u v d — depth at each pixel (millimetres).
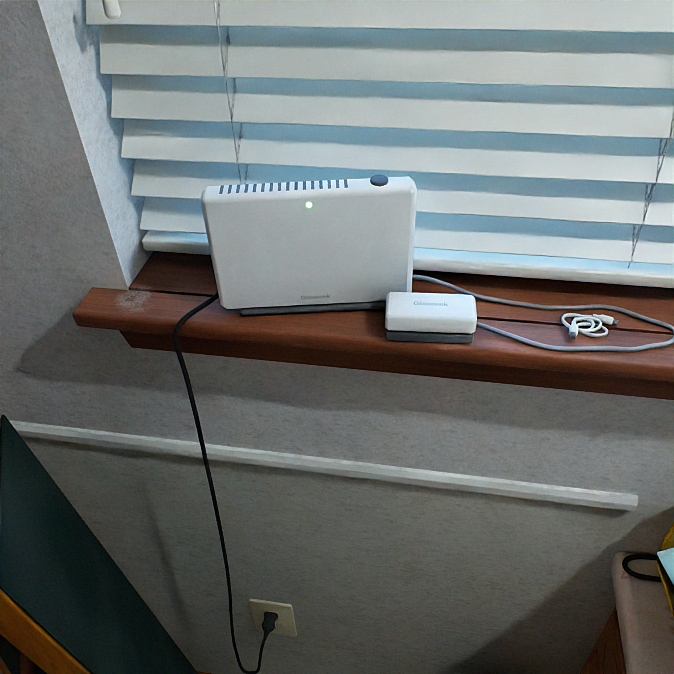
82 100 604
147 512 1046
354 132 629
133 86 634
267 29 580
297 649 1302
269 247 617
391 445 825
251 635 1296
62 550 838
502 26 526
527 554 933
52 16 549
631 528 850
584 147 596
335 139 632
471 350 629
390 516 931
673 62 530
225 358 772
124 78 634
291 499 947
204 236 725
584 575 943
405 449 825
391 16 539
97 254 699
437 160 616
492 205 636
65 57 572
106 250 693
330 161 632
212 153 651
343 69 576
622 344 622
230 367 781
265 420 836
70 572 838
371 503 918
